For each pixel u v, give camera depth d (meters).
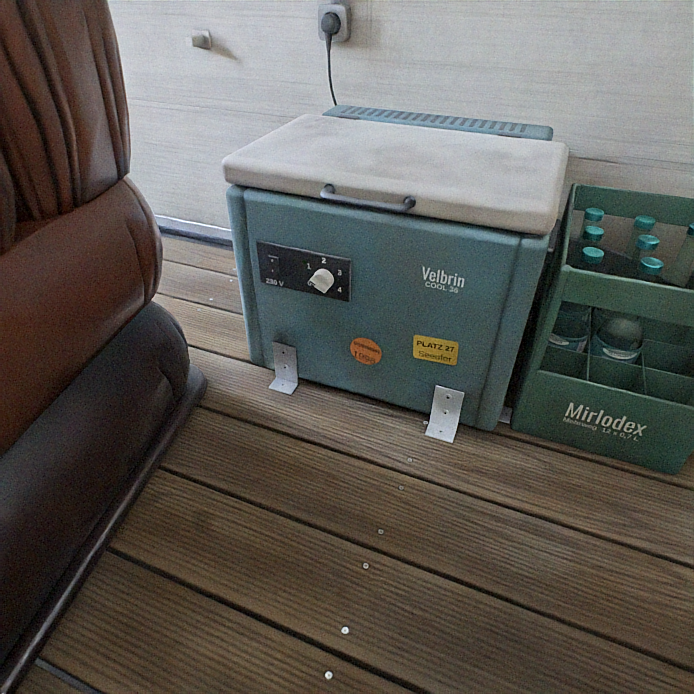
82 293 0.601
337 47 1.039
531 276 0.681
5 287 0.511
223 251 1.438
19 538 0.563
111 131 0.632
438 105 1.030
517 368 1.039
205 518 0.764
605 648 0.624
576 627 0.654
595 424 0.828
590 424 0.831
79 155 0.588
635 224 0.902
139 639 0.630
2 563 0.543
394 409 0.946
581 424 0.838
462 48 0.955
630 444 0.824
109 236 0.646
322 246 0.782
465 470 0.836
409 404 0.913
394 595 0.674
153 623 0.644
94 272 0.619
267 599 0.669
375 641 0.629
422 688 0.591
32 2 0.483
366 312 0.826
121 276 0.669
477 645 0.626
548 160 0.758
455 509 0.778
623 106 0.912
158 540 0.735
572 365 0.883
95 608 0.659
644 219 0.896
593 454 0.863
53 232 0.575
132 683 0.592
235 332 1.133
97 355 0.717
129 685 0.590
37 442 0.608
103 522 0.733
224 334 1.127
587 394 0.800
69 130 0.556
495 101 0.986
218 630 0.638
